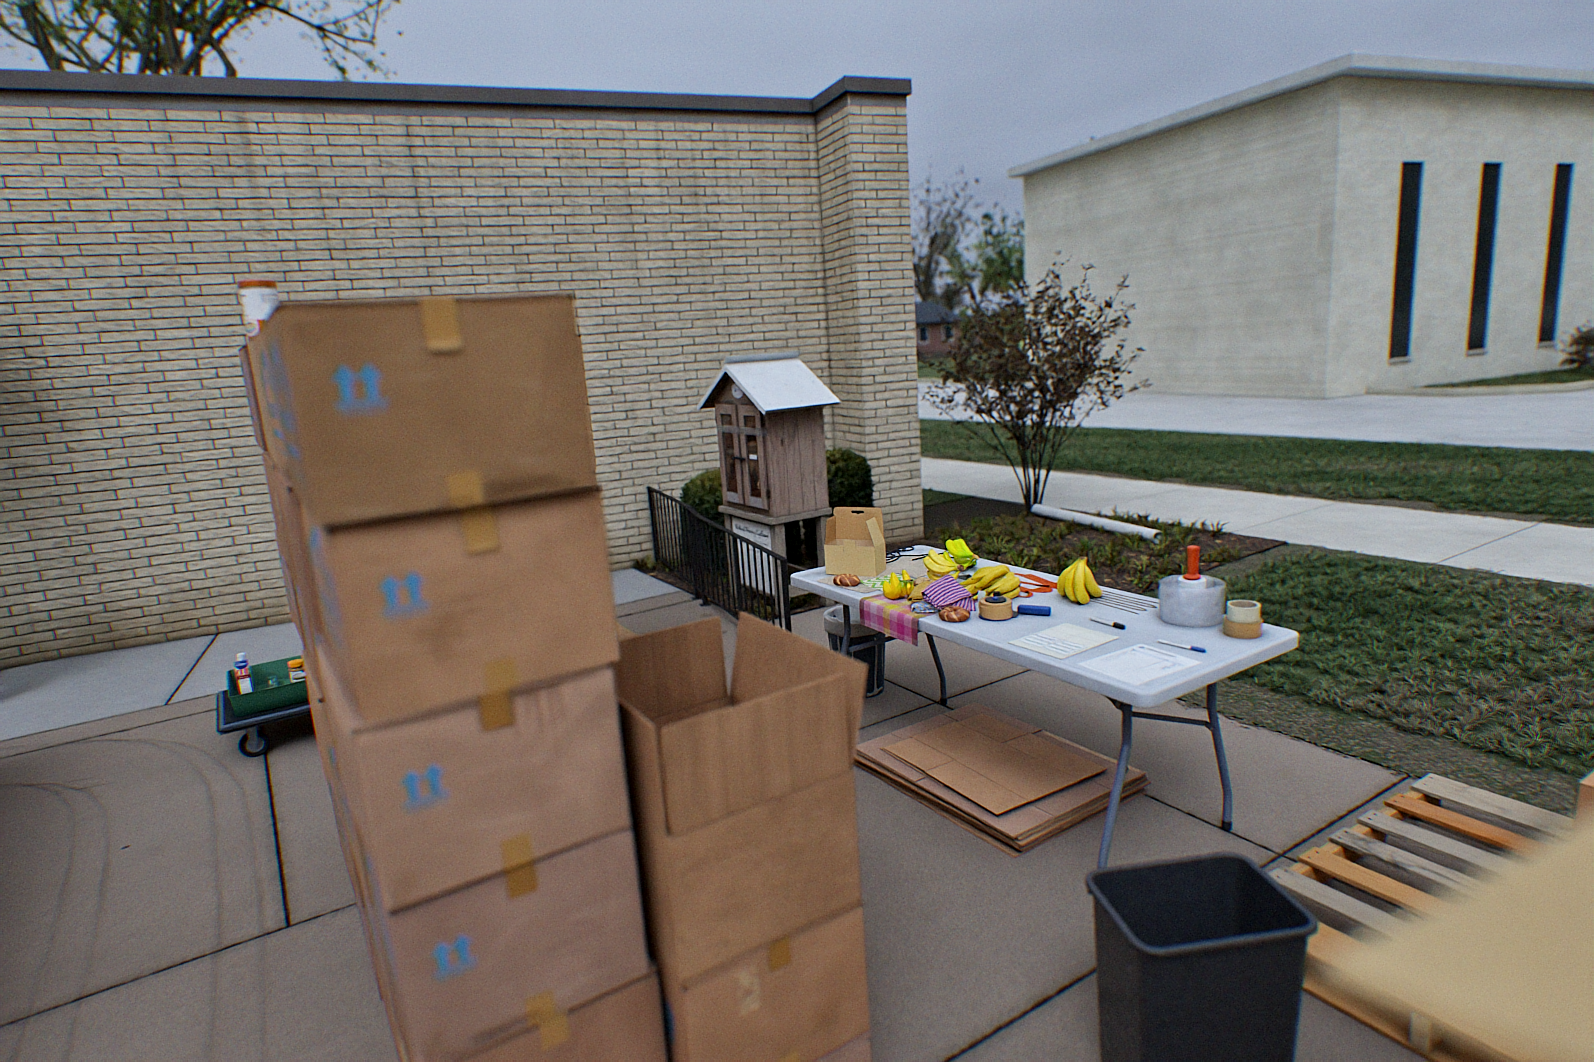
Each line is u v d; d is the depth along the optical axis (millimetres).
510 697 1455
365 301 1247
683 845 1587
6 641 5880
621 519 7327
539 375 1386
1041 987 2413
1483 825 2796
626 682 2039
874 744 3742
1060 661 2706
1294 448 11127
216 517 6236
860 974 1862
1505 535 6556
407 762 1376
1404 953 384
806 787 1716
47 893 3206
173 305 5941
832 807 1757
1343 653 4507
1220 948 1799
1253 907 2048
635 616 6074
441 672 1386
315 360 1224
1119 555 6668
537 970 1548
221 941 2860
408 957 1429
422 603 1355
